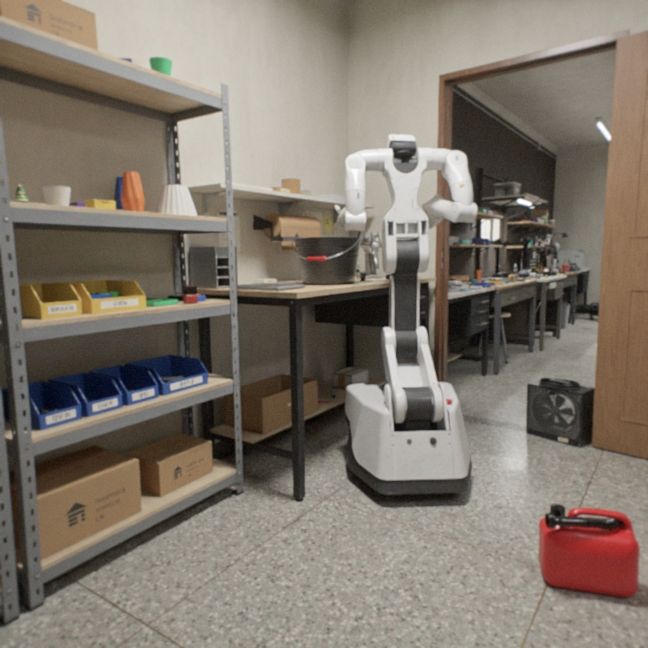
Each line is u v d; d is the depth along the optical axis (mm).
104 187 2051
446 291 3296
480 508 2127
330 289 2225
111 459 1885
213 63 2471
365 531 1961
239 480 2268
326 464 2587
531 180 7463
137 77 1744
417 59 3137
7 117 1757
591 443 2836
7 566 1501
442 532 1949
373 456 2204
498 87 5281
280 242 2953
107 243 2074
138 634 1459
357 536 1927
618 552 1554
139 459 2050
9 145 1766
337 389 3176
